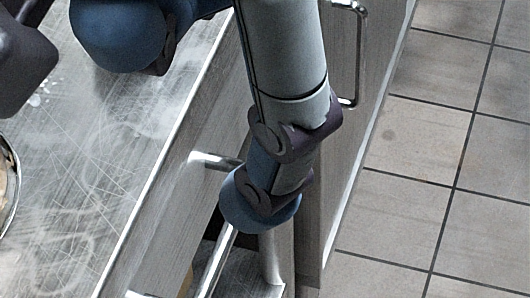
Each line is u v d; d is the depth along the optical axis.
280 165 0.310
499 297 1.555
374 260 1.601
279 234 1.235
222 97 0.819
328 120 0.300
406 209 1.655
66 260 0.637
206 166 0.812
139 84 0.720
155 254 0.746
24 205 0.663
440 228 1.631
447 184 1.681
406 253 1.606
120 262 0.645
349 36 1.270
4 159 0.631
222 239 0.765
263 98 0.291
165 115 0.703
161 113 0.704
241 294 1.299
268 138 0.301
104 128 0.698
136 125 0.698
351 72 1.331
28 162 0.683
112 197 0.664
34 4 0.222
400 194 1.672
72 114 0.706
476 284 1.569
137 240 0.666
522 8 1.910
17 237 0.648
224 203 0.347
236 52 0.782
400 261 1.598
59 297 0.622
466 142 1.730
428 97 1.790
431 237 1.622
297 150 0.297
